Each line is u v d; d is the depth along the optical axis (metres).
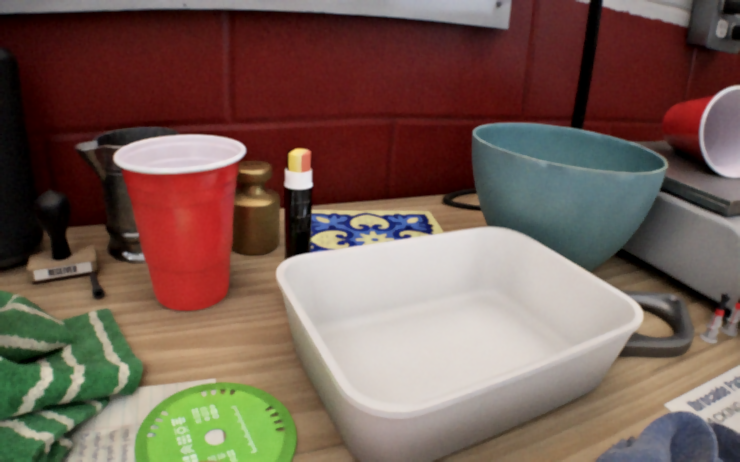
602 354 0.259
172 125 0.482
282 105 0.522
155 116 0.472
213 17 0.459
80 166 0.457
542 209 0.371
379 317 0.353
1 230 0.352
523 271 0.372
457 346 0.328
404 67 0.562
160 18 0.439
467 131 0.629
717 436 0.210
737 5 0.663
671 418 0.203
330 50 0.520
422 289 0.368
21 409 0.201
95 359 0.279
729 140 0.494
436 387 0.287
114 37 0.427
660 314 0.376
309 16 0.497
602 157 0.487
